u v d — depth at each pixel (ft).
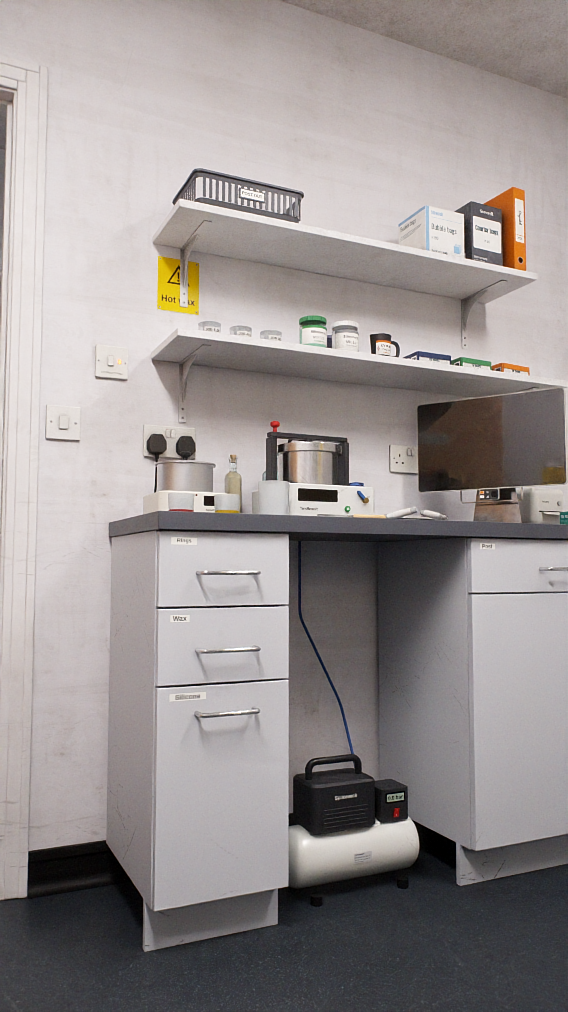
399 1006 4.533
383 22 7.881
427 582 6.798
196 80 7.151
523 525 6.467
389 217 7.959
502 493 7.392
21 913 5.741
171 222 6.437
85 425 6.511
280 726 5.474
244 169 7.297
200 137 7.129
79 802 6.289
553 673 6.557
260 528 5.461
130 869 5.567
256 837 5.344
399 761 7.100
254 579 5.465
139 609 5.577
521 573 6.483
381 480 7.707
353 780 6.136
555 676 6.564
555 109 9.054
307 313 7.480
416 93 8.212
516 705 6.369
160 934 5.219
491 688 6.273
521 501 7.776
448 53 8.353
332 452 6.403
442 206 8.258
